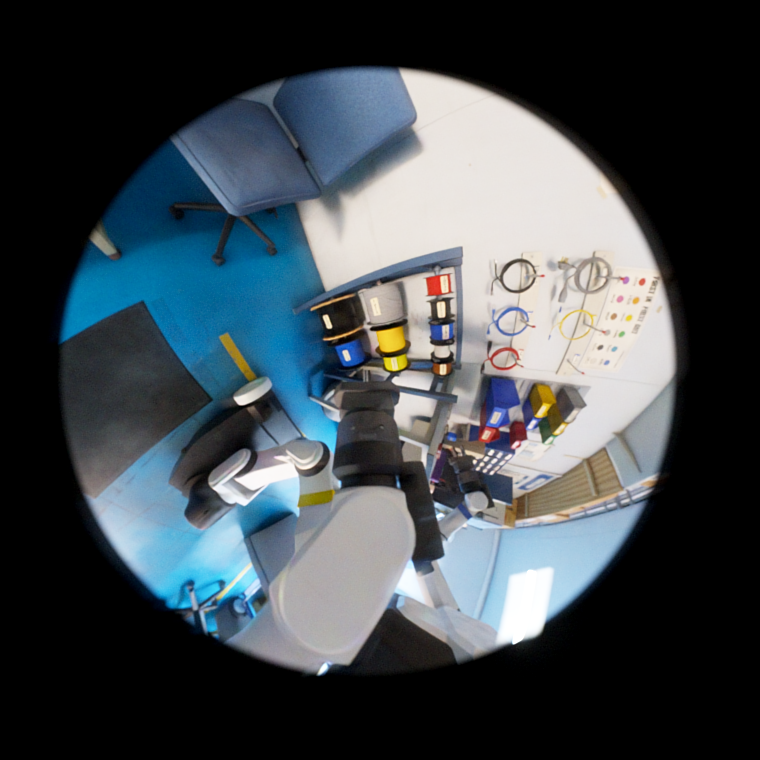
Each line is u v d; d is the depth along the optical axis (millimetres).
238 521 539
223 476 340
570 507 362
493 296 455
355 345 851
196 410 443
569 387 388
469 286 492
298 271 774
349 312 735
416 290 639
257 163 166
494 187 221
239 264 504
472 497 351
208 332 466
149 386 284
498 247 341
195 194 227
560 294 258
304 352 915
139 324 233
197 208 239
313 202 565
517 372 545
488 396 646
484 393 722
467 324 590
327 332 780
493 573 1143
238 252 482
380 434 143
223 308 500
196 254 341
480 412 785
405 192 374
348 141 196
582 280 208
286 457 410
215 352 503
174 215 200
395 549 55
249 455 436
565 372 376
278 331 752
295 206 618
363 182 405
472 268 443
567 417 343
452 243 426
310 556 51
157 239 199
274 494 767
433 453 406
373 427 147
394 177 346
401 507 77
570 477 471
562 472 551
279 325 751
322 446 445
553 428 420
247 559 512
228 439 461
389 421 165
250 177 176
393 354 640
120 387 191
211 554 348
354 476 117
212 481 312
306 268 812
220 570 346
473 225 343
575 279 204
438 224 406
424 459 539
